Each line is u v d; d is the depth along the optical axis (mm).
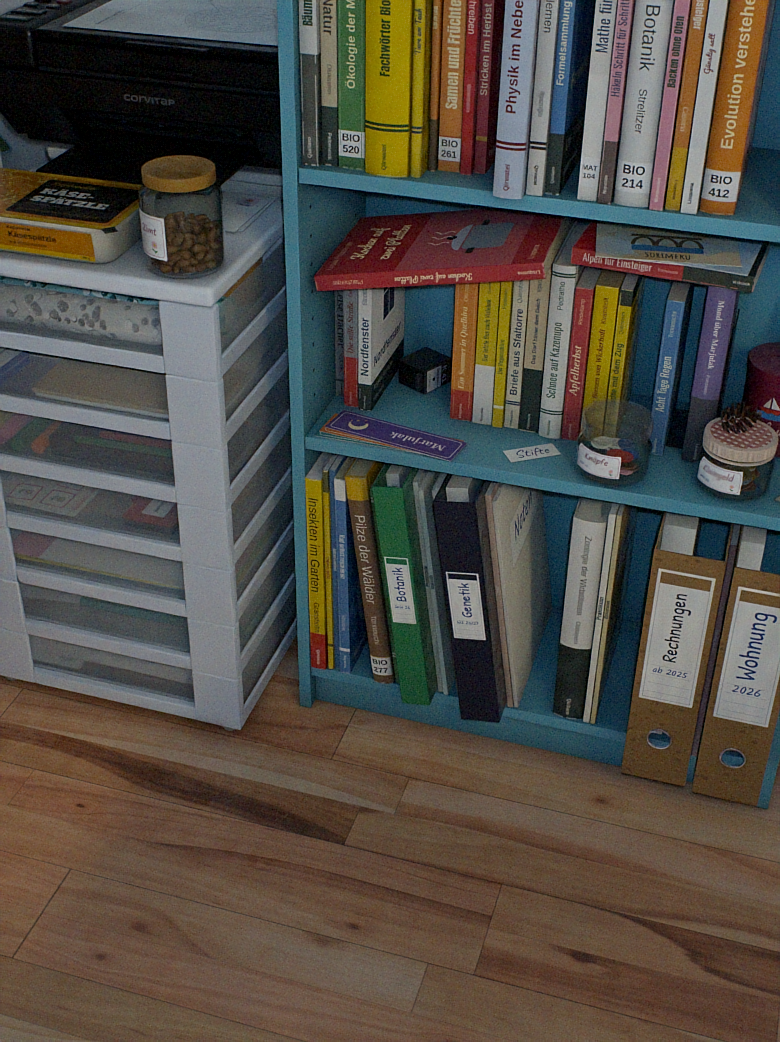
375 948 1448
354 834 1582
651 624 1447
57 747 1695
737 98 1207
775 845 1577
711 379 1438
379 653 1670
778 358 1491
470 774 1667
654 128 1240
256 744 1705
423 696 1651
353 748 1702
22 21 1544
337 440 1529
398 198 1585
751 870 1545
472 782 1655
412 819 1603
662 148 1242
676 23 1180
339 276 1439
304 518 1596
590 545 1503
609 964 1435
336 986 1407
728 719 1478
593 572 1524
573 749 1689
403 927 1471
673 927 1477
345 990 1403
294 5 1274
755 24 1170
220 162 1551
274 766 1673
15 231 1417
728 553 1501
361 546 1588
